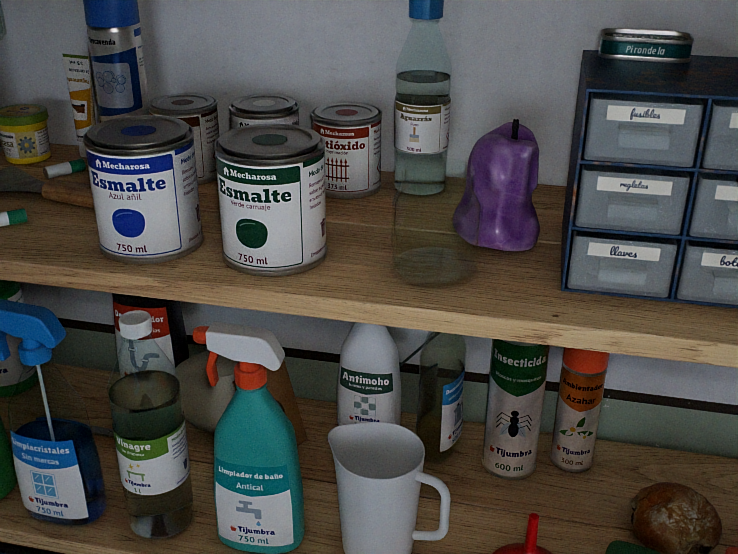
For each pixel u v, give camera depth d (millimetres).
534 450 1099
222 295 797
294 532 977
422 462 920
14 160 1087
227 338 878
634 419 1177
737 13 922
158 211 814
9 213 909
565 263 774
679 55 782
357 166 974
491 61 1003
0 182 1001
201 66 1088
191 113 987
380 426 980
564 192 1013
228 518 970
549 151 1036
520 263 839
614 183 729
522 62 996
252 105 998
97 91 1034
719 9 924
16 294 1217
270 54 1060
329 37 1034
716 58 803
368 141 968
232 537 981
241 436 918
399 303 765
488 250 866
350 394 1159
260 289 787
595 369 1047
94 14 984
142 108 1048
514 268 829
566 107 1008
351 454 981
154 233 821
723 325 733
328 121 952
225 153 830
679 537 964
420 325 763
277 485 939
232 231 805
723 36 936
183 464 982
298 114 1011
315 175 791
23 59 1142
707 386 1129
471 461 1138
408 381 1232
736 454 1165
